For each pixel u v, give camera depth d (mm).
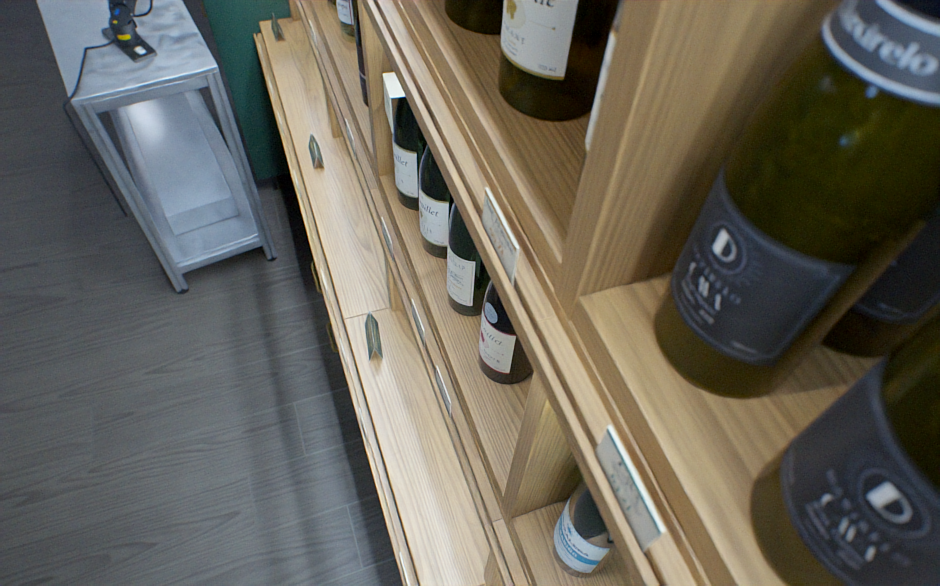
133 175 2495
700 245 313
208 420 2051
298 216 2609
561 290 419
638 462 369
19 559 1772
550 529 755
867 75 216
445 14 583
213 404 2086
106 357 2163
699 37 263
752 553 309
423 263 987
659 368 369
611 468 361
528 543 744
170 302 2315
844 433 244
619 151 303
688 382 364
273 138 2468
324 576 1794
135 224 2526
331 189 1646
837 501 248
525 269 459
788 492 281
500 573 766
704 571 329
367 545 1853
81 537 1815
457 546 1133
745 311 301
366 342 1376
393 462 1219
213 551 1814
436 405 1297
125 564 1779
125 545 1809
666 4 244
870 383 236
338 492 1940
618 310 392
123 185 1897
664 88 279
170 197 2285
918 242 307
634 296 399
